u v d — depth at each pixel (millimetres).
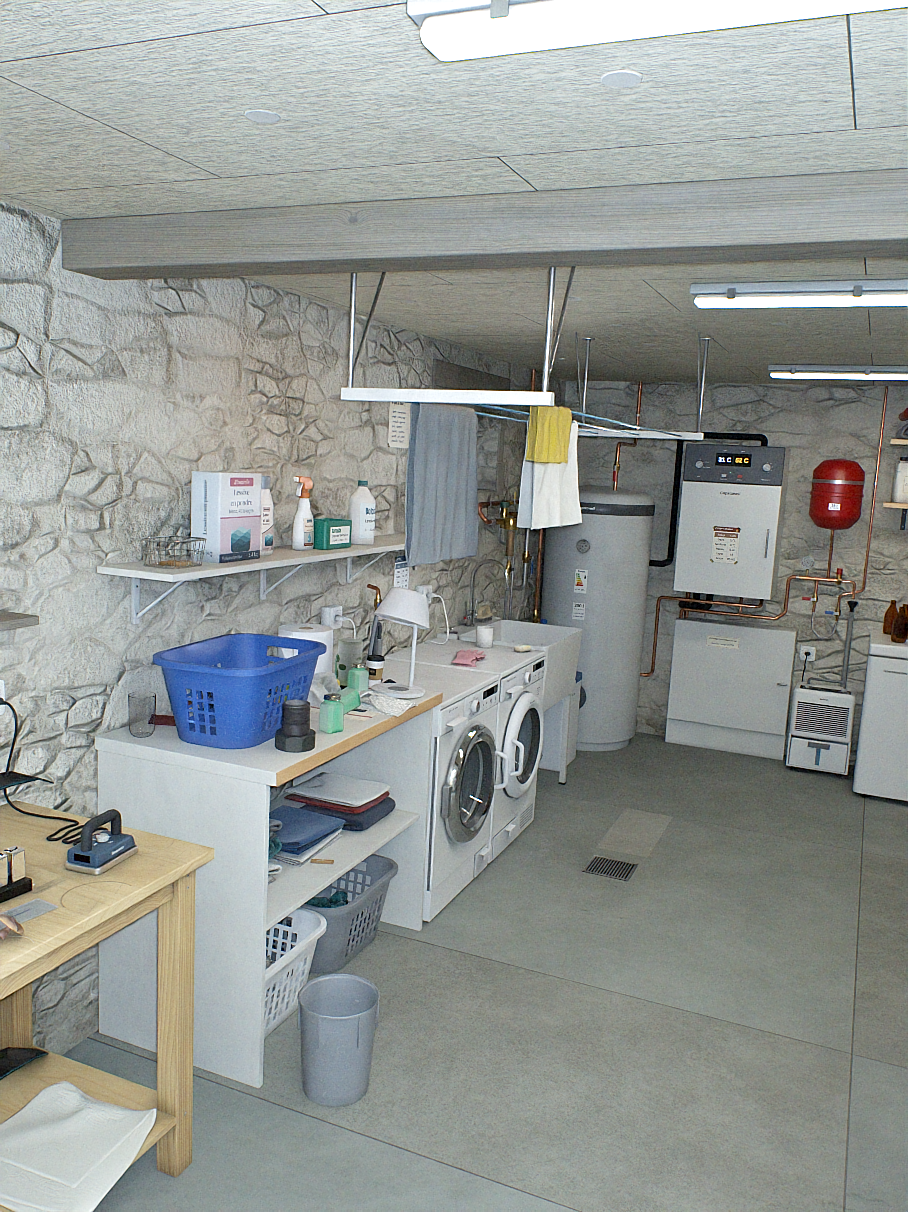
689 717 6227
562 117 1564
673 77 1382
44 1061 2507
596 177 1879
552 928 3710
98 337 2631
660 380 6095
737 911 3933
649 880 4187
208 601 3194
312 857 3130
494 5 1115
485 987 3270
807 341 4004
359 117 1612
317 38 1312
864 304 2735
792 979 3424
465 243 2056
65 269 2490
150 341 2816
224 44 1347
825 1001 3291
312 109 1585
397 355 4223
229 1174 2370
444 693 3706
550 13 1097
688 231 1877
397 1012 3097
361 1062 2640
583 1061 2891
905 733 5265
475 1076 2795
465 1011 3122
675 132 1606
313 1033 2605
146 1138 2248
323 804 3398
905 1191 2429
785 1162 2510
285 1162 2420
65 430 2560
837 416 5828
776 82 1381
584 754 5965
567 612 5940
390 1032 2987
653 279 2861
